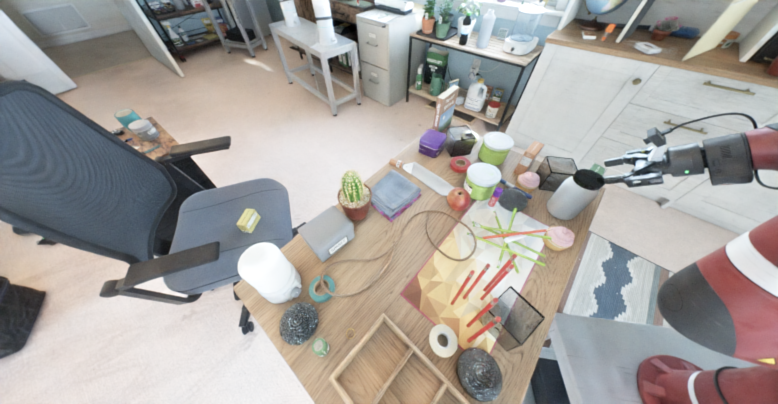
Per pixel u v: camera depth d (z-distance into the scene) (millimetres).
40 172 691
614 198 1704
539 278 610
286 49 3539
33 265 1476
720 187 1402
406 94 2521
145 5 3037
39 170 691
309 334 523
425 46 2484
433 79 2279
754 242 336
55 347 1206
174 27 3394
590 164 1746
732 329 366
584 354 643
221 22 3584
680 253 1444
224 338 1204
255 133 2268
